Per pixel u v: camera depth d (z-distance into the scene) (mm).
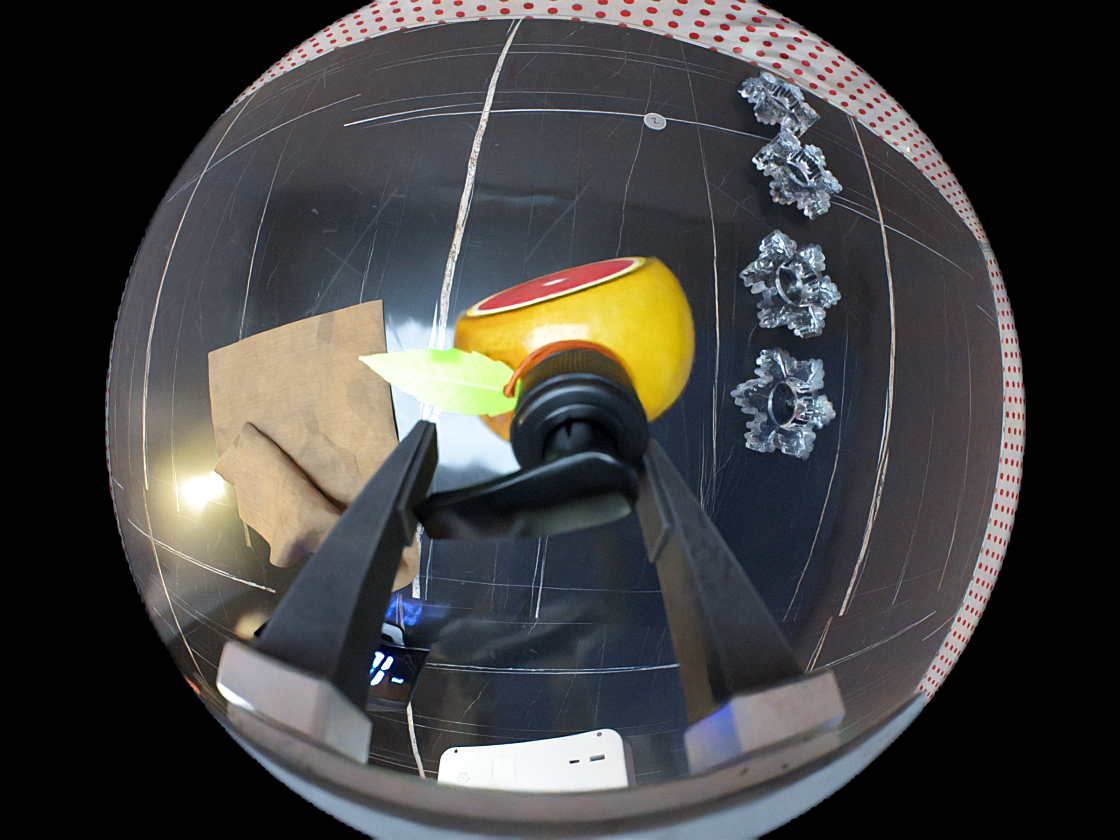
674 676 378
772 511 371
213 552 348
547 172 343
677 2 248
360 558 60
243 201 325
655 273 134
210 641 353
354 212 337
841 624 387
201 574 348
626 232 350
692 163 348
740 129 347
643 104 342
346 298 342
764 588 376
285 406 343
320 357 342
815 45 214
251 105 306
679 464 364
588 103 340
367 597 57
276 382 341
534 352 114
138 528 336
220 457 341
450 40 324
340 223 337
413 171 337
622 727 380
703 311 357
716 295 357
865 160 355
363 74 322
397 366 137
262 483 328
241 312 335
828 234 358
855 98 296
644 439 91
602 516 78
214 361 332
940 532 390
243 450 323
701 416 362
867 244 361
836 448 371
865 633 391
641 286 126
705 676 54
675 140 346
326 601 51
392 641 362
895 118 263
